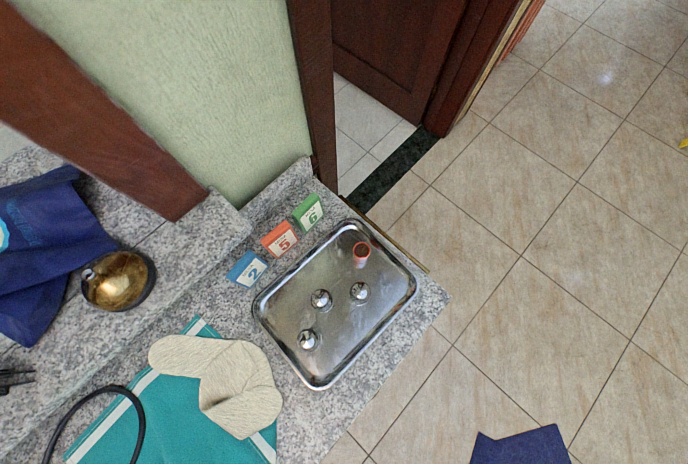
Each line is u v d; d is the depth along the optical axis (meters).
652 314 1.326
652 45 1.888
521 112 1.714
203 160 0.396
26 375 0.351
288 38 0.364
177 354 0.487
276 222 0.571
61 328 0.369
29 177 0.443
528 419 1.191
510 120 1.695
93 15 0.215
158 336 0.501
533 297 1.355
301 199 0.587
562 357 1.268
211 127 0.368
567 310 1.334
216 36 0.294
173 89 0.298
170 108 0.309
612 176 1.567
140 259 0.376
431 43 1.219
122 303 0.353
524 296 1.357
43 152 0.458
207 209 0.423
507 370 1.252
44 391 0.345
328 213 0.576
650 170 1.578
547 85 1.782
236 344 0.489
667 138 1.646
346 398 0.468
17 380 0.349
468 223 1.481
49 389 0.346
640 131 1.663
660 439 1.165
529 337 1.297
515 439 1.165
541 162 1.599
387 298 0.518
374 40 1.435
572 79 1.796
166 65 0.277
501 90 1.771
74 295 0.384
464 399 1.217
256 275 0.515
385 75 1.556
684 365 1.254
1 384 0.348
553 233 1.460
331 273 0.534
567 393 1.222
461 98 1.363
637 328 1.306
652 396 1.216
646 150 1.620
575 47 1.887
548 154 1.616
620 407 1.203
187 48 0.281
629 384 1.231
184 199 0.396
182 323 0.508
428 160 1.608
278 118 0.455
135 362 0.488
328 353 0.488
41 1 0.191
